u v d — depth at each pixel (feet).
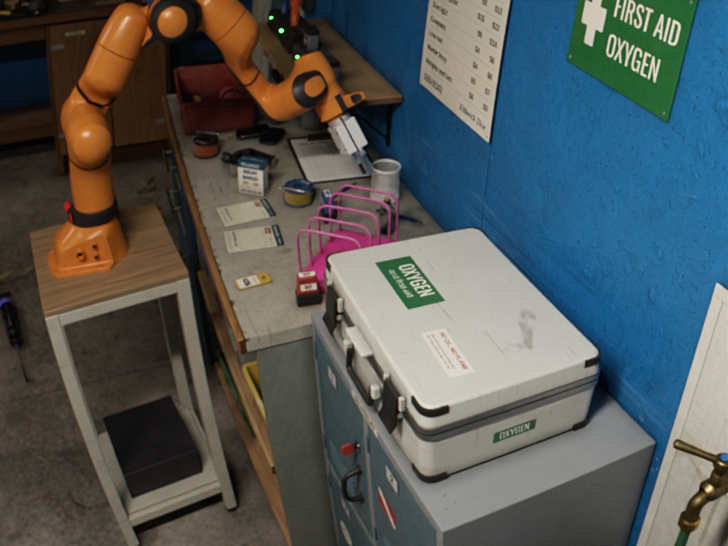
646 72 3.968
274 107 5.336
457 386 3.646
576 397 4.204
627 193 4.274
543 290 5.130
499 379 3.779
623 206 4.321
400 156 6.659
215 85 7.264
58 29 8.767
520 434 4.028
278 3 10.488
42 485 5.355
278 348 4.597
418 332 3.924
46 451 5.707
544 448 4.184
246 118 6.767
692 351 4.102
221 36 4.650
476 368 3.804
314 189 6.184
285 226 5.577
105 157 4.194
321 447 5.268
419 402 3.477
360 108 7.319
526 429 4.040
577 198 4.642
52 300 4.087
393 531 4.194
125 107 10.287
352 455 4.528
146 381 7.122
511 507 3.773
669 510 4.516
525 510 3.879
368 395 3.883
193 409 6.576
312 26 6.542
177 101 6.982
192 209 5.402
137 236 5.032
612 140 4.293
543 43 4.645
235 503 6.150
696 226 3.908
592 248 4.615
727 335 3.865
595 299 4.688
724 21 3.524
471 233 4.946
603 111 4.309
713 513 4.208
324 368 4.609
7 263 7.705
